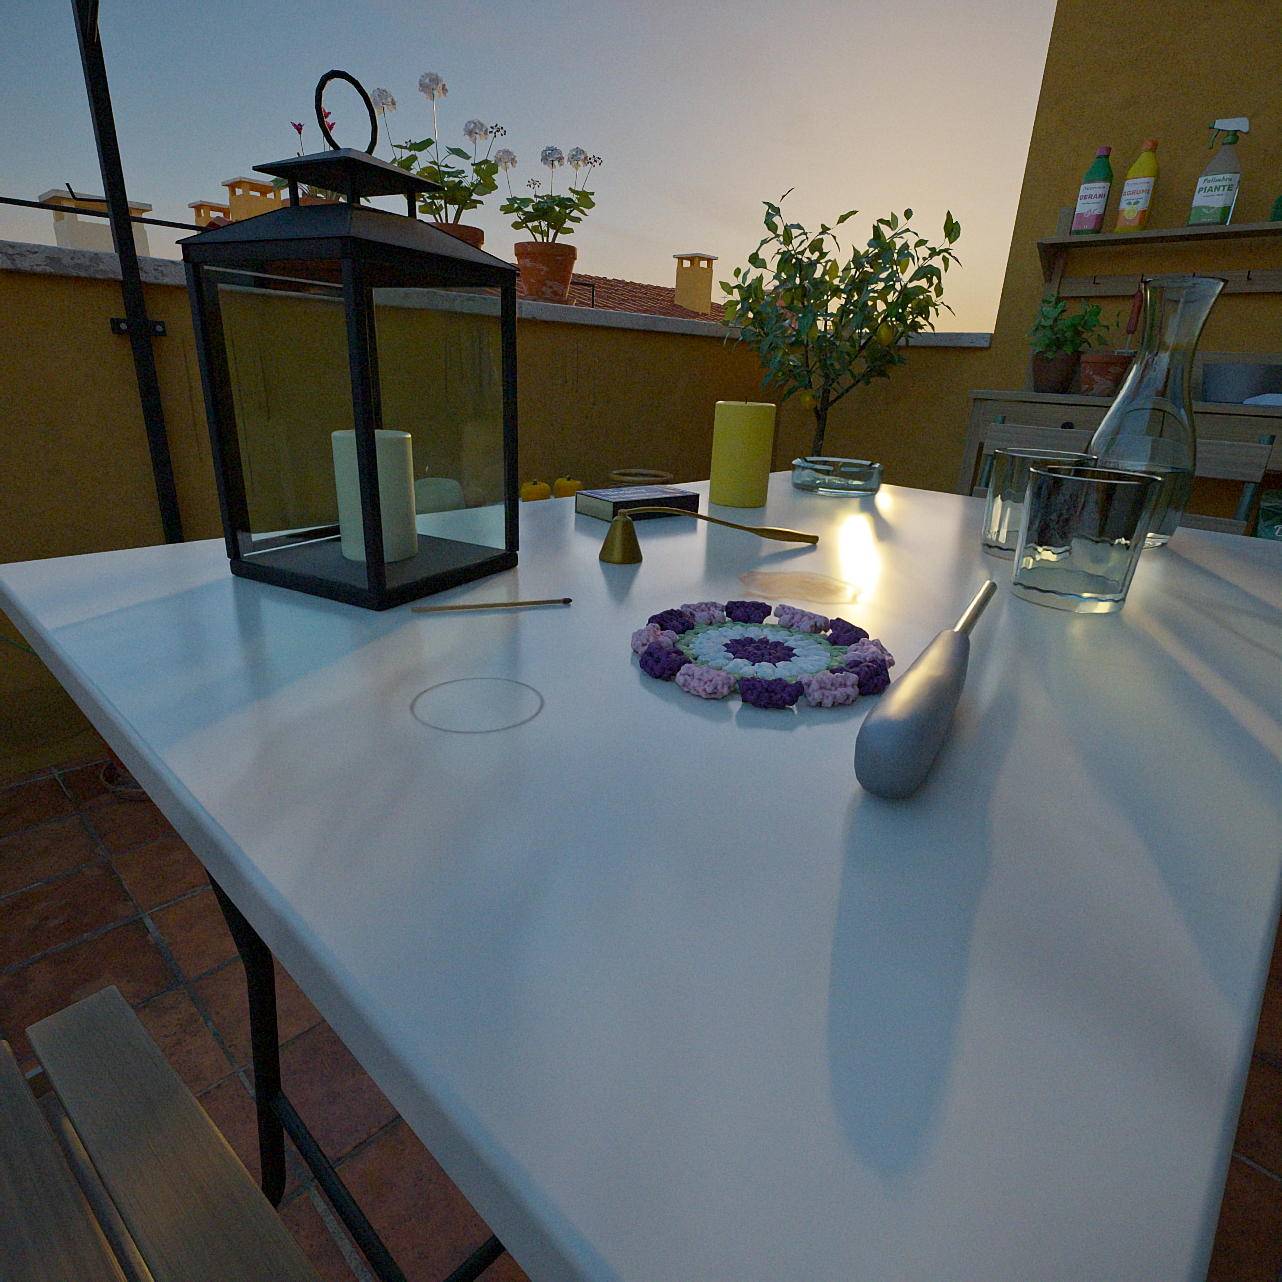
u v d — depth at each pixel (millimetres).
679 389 2808
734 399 3062
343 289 395
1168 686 397
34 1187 407
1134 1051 178
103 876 1327
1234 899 233
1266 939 217
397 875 226
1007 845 254
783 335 2338
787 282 2404
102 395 1551
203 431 1702
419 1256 789
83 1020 508
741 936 208
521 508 792
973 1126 158
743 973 195
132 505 1641
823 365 2343
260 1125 686
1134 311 2318
